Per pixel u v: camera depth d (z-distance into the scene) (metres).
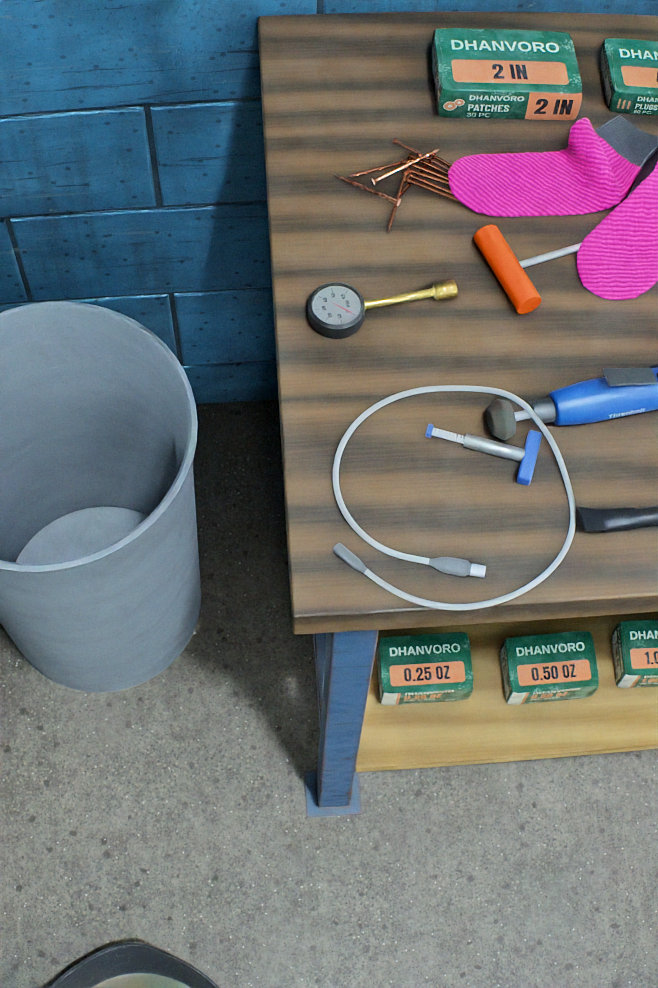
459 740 1.762
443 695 1.755
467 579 1.150
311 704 2.010
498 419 1.180
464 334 1.255
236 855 1.910
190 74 1.516
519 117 1.367
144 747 1.977
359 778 1.962
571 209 1.315
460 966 1.844
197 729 1.990
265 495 2.155
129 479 2.033
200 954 1.847
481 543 1.165
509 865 1.908
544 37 1.367
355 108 1.372
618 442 1.209
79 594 1.612
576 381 1.235
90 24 1.425
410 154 1.332
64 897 1.877
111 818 1.929
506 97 1.338
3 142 1.596
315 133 1.357
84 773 1.957
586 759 1.978
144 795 1.945
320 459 1.197
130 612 1.735
